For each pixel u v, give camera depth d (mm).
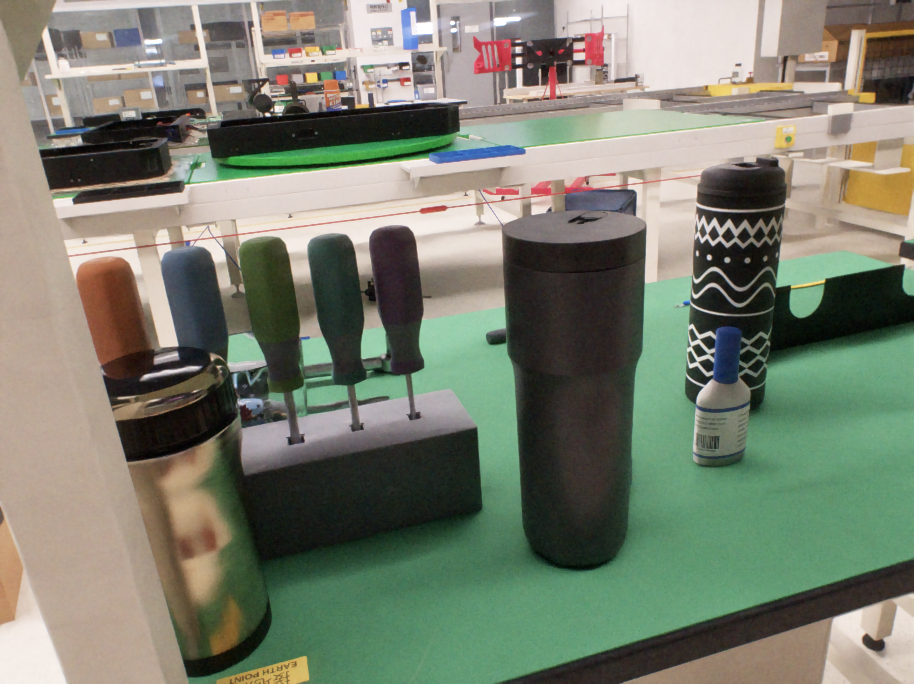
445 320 910
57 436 270
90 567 292
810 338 761
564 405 407
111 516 288
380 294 479
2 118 233
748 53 8061
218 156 2495
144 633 310
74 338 271
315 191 2367
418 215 5445
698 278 610
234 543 382
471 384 727
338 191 2388
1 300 248
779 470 546
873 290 765
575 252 368
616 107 4001
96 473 279
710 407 537
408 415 526
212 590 379
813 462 553
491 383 726
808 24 4995
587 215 424
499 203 4474
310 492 479
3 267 245
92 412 278
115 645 308
